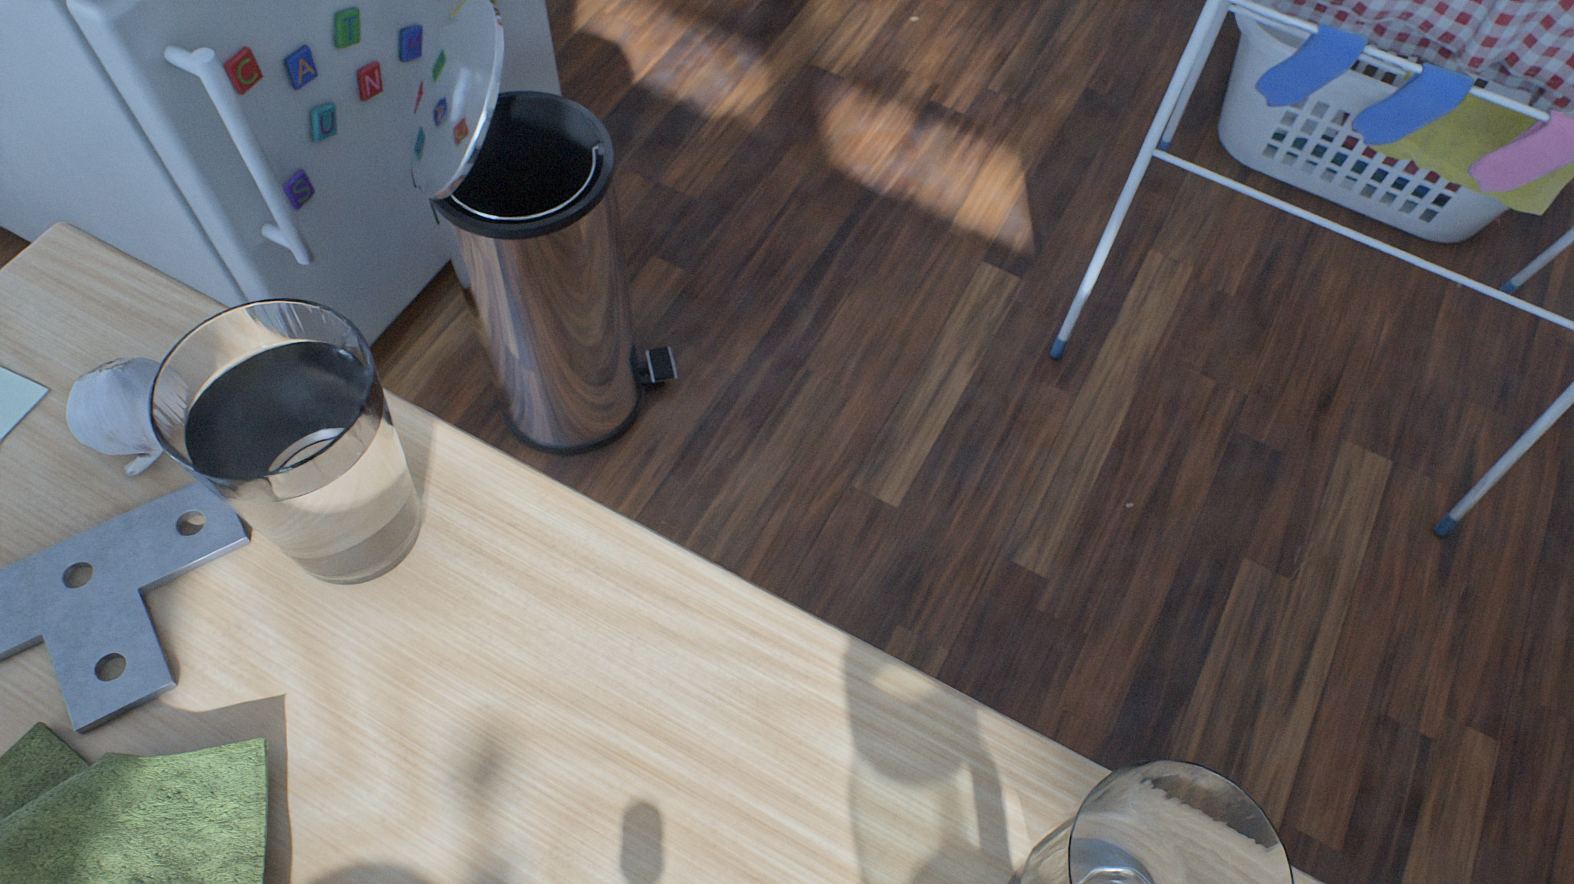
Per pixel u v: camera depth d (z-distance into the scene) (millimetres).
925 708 490
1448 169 1584
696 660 495
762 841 459
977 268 1773
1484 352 1746
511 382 1434
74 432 498
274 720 472
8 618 482
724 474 1567
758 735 480
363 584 505
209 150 1170
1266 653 1477
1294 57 1275
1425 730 1436
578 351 1373
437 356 1638
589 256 1250
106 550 499
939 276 1761
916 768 477
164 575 495
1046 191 1863
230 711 473
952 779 475
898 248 1785
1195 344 1723
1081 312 1741
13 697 471
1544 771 1417
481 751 471
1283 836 1360
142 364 509
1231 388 1685
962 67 2001
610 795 465
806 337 1690
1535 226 1886
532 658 492
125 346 560
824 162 1868
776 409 1624
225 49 1131
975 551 1528
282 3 1170
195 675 480
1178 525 1565
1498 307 1793
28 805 417
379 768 465
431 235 1599
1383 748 1421
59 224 596
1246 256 1817
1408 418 1676
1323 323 1757
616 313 1381
